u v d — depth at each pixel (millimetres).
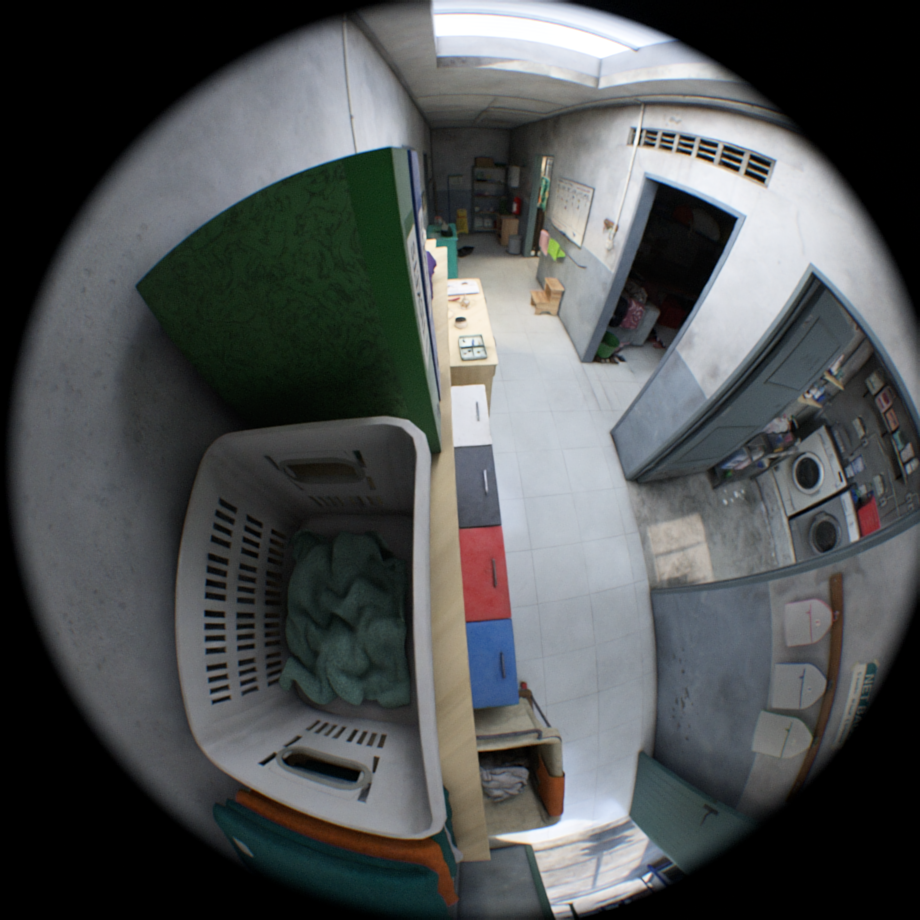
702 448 1525
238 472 228
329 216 103
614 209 1359
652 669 1348
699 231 1796
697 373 1142
